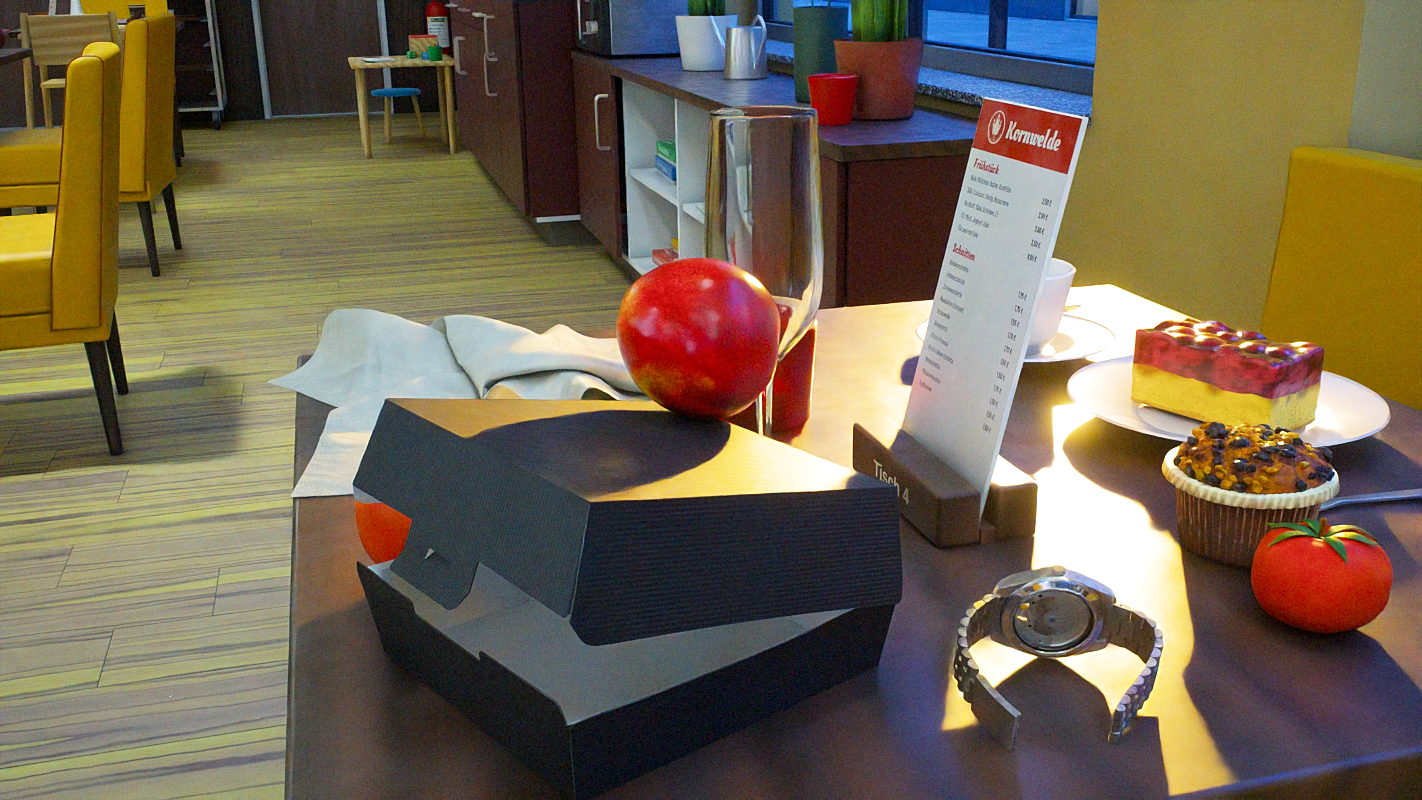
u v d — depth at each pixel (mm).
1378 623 606
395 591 557
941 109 2796
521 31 4769
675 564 482
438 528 521
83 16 5638
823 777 500
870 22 2605
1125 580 651
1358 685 556
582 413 603
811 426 869
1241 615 615
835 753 515
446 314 4119
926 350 771
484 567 624
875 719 537
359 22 9308
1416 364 1474
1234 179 1910
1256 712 538
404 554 533
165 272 4733
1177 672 568
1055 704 546
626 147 4181
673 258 4040
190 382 3494
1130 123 2143
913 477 708
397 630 572
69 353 3772
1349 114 1682
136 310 4226
